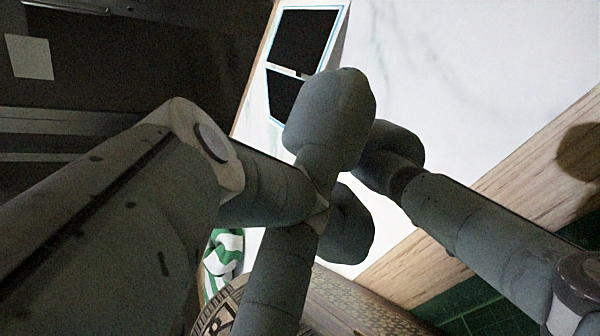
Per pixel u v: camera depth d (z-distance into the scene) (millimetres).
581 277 54
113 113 2657
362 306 252
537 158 173
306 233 88
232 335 76
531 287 60
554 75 165
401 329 220
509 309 183
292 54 367
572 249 61
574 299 52
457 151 212
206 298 666
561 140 164
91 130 2727
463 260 76
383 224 270
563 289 54
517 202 182
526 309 62
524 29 177
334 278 308
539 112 171
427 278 234
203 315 300
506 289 65
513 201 184
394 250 261
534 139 174
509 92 184
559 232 162
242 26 2374
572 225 158
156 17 2165
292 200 72
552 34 166
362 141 101
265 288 79
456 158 213
